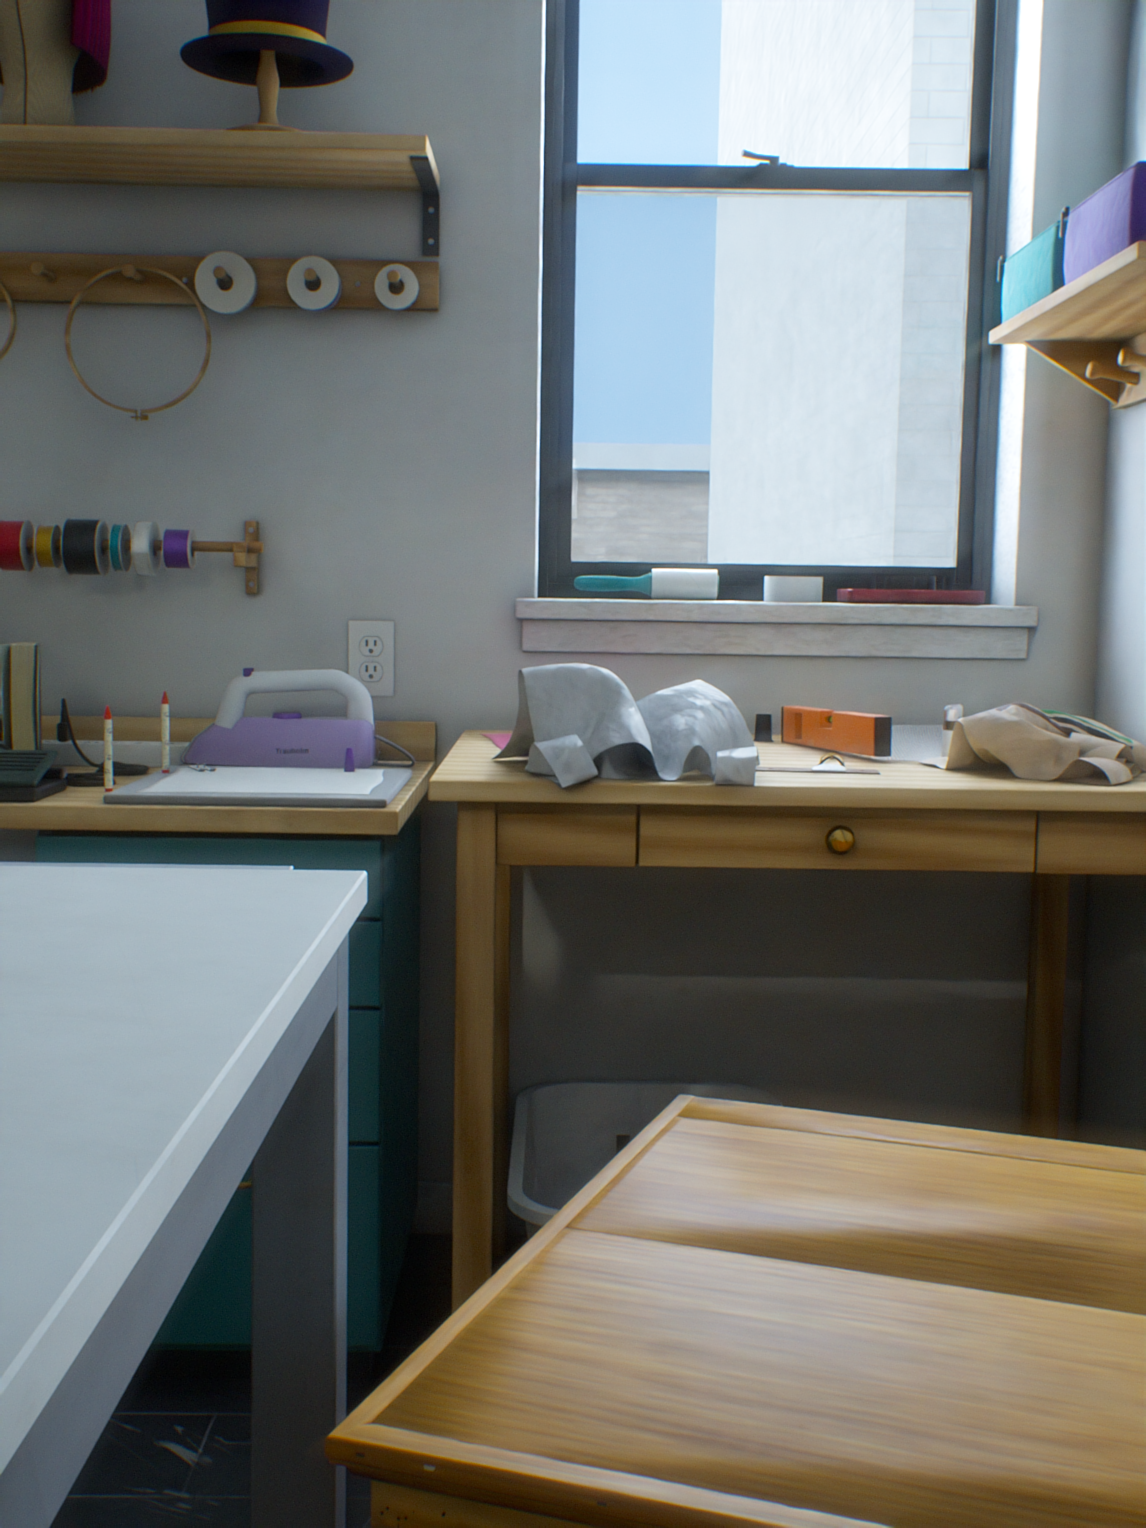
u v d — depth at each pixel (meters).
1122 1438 0.846
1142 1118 2.407
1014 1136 1.310
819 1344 0.943
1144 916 2.410
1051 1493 0.794
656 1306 0.989
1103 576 2.617
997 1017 2.699
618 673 2.641
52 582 2.622
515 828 1.996
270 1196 1.011
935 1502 0.784
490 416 2.600
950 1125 2.717
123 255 2.554
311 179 2.503
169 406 2.556
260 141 2.325
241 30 2.330
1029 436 2.607
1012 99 2.702
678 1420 0.855
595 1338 0.946
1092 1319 0.983
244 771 2.333
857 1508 0.777
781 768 2.105
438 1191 2.715
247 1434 2.078
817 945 2.686
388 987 2.177
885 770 2.123
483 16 2.541
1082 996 2.689
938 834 1.995
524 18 2.541
